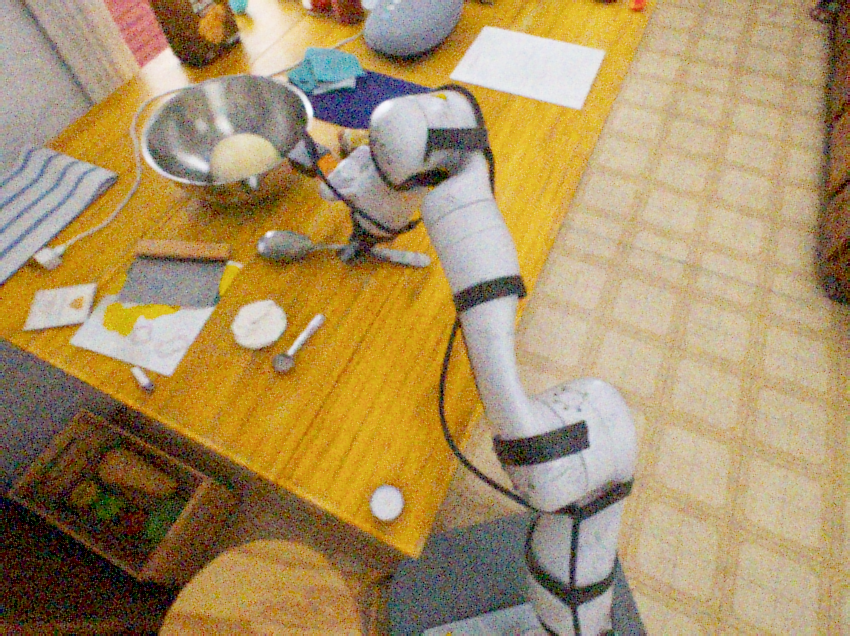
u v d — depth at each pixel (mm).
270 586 763
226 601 754
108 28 1045
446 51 1079
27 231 815
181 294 742
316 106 978
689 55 2380
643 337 1565
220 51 1078
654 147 2038
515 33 1108
